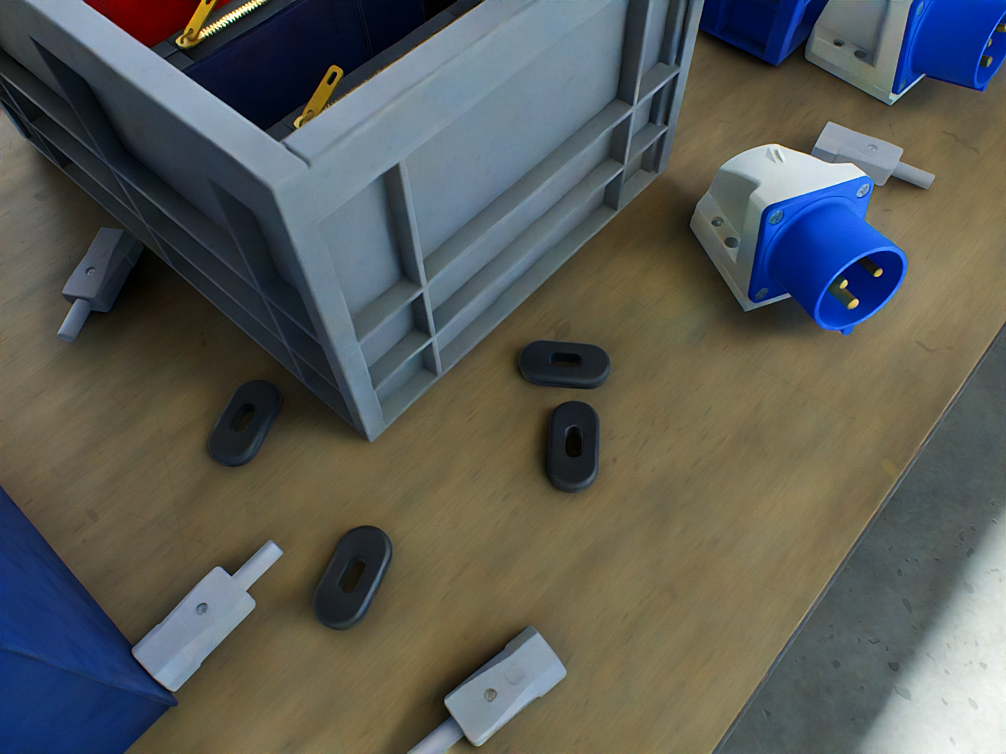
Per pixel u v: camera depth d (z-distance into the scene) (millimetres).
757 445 457
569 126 441
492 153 395
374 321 383
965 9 547
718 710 383
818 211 454
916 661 581
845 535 428
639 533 431
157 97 298
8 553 347
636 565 421
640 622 406
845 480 445
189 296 522
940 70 572
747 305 503
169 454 461
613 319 506
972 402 694
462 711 367
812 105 609
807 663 582
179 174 398
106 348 501
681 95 505
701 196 561
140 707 363
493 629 405
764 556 423
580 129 451
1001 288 514
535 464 454
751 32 631
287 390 482
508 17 320
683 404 472
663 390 478
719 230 516
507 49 330
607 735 378
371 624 408
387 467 454
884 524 637
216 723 384
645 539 429
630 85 450
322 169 286
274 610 412
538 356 480
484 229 413
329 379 422
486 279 455
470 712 367
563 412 459
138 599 417
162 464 458
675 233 543
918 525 636
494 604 412
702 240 533
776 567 420
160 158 403
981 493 649
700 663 395
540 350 482
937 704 566
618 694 388
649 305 511
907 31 562
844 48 610
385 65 430
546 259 518
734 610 408
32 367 494
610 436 462
